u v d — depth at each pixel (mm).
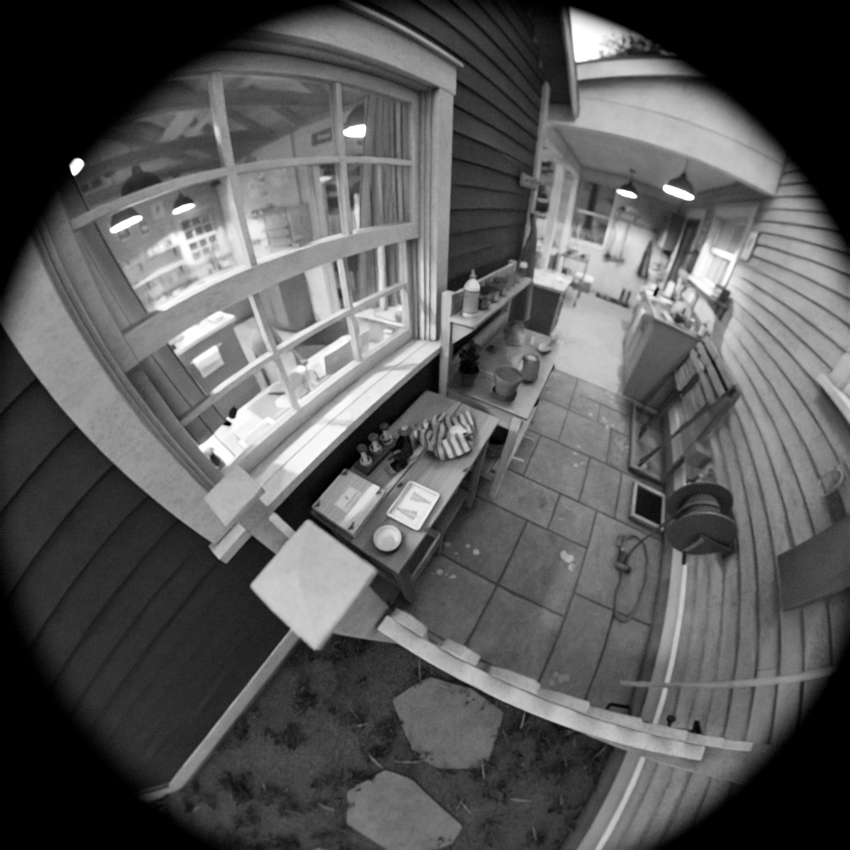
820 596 292
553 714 389
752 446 943
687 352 1908
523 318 1941
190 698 560
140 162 878
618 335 3575
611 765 698
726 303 1431
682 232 2616
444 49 349
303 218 2263
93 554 284
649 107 761
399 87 402
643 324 2417
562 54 570
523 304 1864
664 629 1055
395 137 614
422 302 1051
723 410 1210
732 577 785
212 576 602
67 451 225
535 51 562
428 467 1017
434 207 762
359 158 489
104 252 240
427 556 1289
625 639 1167
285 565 298
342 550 337
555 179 2619
